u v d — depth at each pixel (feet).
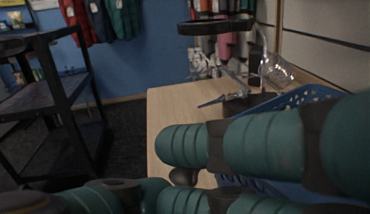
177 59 8.353
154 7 7.262
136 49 7.844
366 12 1.092
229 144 0.283
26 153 5.814
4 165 3.717
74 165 4.288
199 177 0.977
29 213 0.171
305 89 0.935
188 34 1.237
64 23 6.833
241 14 2.330
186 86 2.013
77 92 4.095
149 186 0.391
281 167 0.218
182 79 8.790
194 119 1.458
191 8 5.161
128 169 5.005
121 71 8.114
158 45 7.945
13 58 3.048
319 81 1.606
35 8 6.366
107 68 7.940
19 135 6.831
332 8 1.319
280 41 2.050
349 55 1.263
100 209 0.261
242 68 3.235
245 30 1.247
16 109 3.501
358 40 1.175
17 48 2.807
